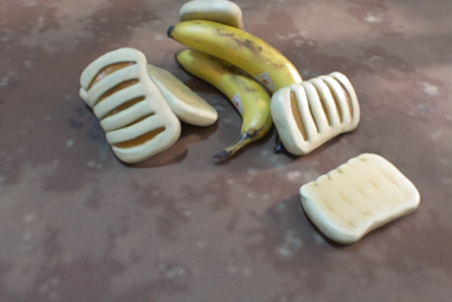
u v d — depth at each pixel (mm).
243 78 476
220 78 490
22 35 589
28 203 389
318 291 339
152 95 401
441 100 523
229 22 471
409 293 341
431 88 539
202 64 506
